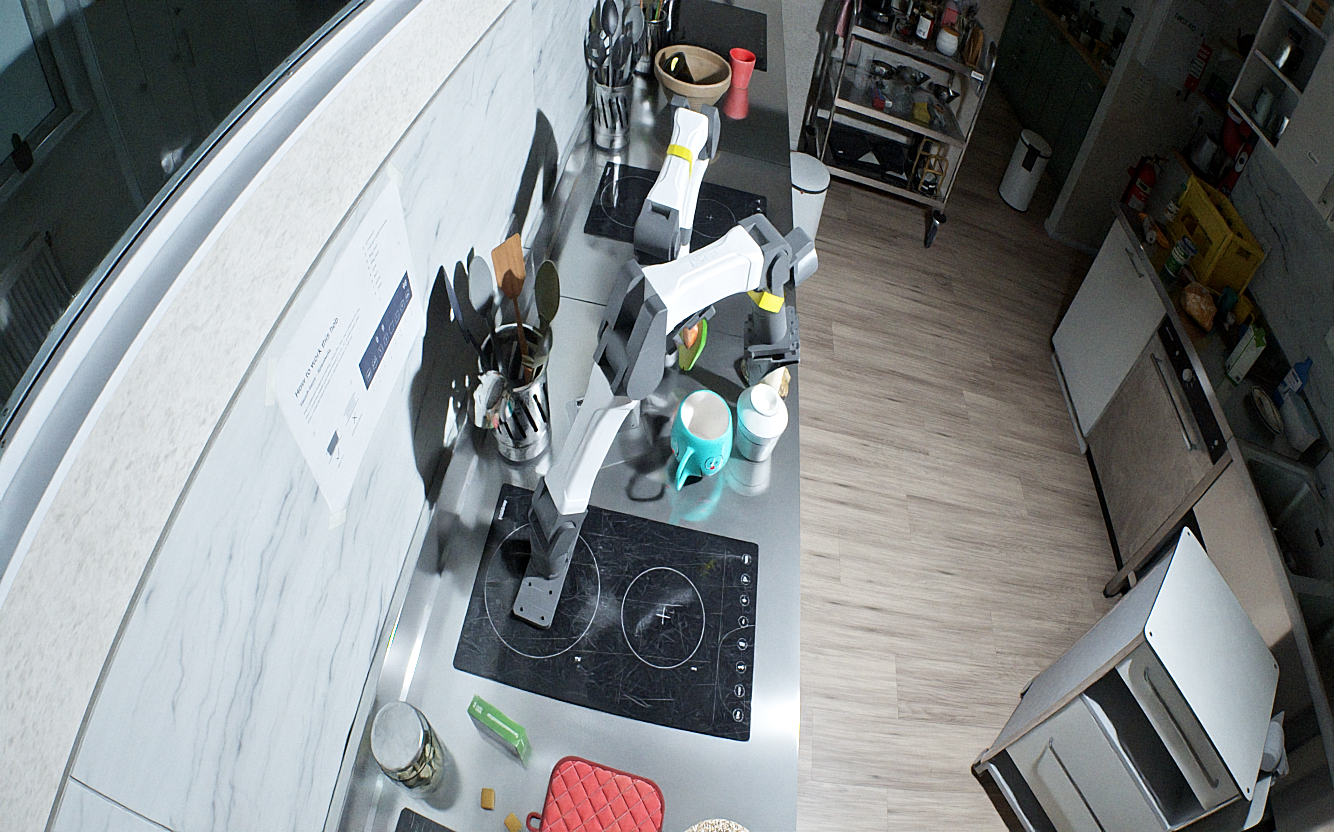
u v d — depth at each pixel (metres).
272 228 0.466
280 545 0.526
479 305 0.958
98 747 0.277
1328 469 1.415
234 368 0.439
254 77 2.604
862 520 2.186
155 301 0.337
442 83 0.770
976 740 1.750
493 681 0.874
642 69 2.040
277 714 0.528
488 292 0.974
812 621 1.938
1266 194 1.815
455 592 0.943
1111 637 1.281
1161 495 1.895
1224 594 1.103
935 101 3.117
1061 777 1.340
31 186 1.416
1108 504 2.233
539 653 0.906
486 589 0.950
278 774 0.528
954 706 1.812
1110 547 2.256
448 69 0.781
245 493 0.462
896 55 3.157
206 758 0.407
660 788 0.823
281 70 0.507
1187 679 0.970
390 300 0.713
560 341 1.282
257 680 0.491
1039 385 2.773
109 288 0.317
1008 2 2.801
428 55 0.712
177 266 0.359
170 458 0.366
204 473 0.402
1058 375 2.823
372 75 0.589
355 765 0.682
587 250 1.462
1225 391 1.612
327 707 0.639
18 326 1.398
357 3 0.614
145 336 0.326
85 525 0.279
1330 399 1.440
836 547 2.108
